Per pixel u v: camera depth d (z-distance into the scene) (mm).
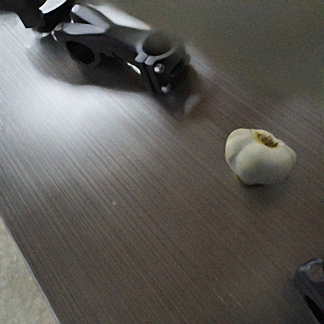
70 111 325
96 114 315
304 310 202
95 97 326
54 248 260
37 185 292
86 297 236
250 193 244
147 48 296
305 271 174
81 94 332
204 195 251
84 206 271
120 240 250
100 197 272
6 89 362
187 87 305
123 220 257
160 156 277
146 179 269
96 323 226
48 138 315
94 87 332
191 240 238
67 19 396
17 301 1149
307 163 244
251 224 233
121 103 314
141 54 281
